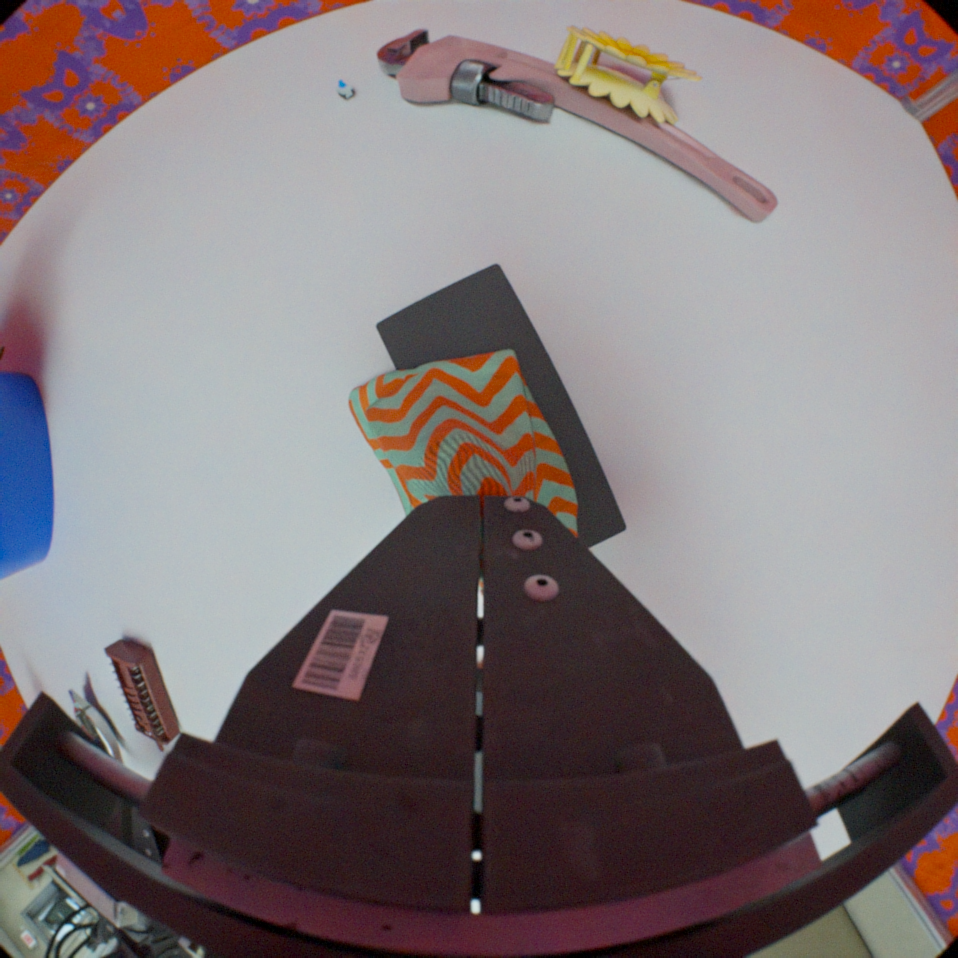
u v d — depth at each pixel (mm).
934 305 138
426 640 54
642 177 157
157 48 105
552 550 75
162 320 189
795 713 191
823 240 149
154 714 213
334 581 200
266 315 184
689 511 180
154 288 186
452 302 155
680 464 178
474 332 156
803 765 197
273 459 194
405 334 158
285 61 155
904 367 152
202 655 218
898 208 129
